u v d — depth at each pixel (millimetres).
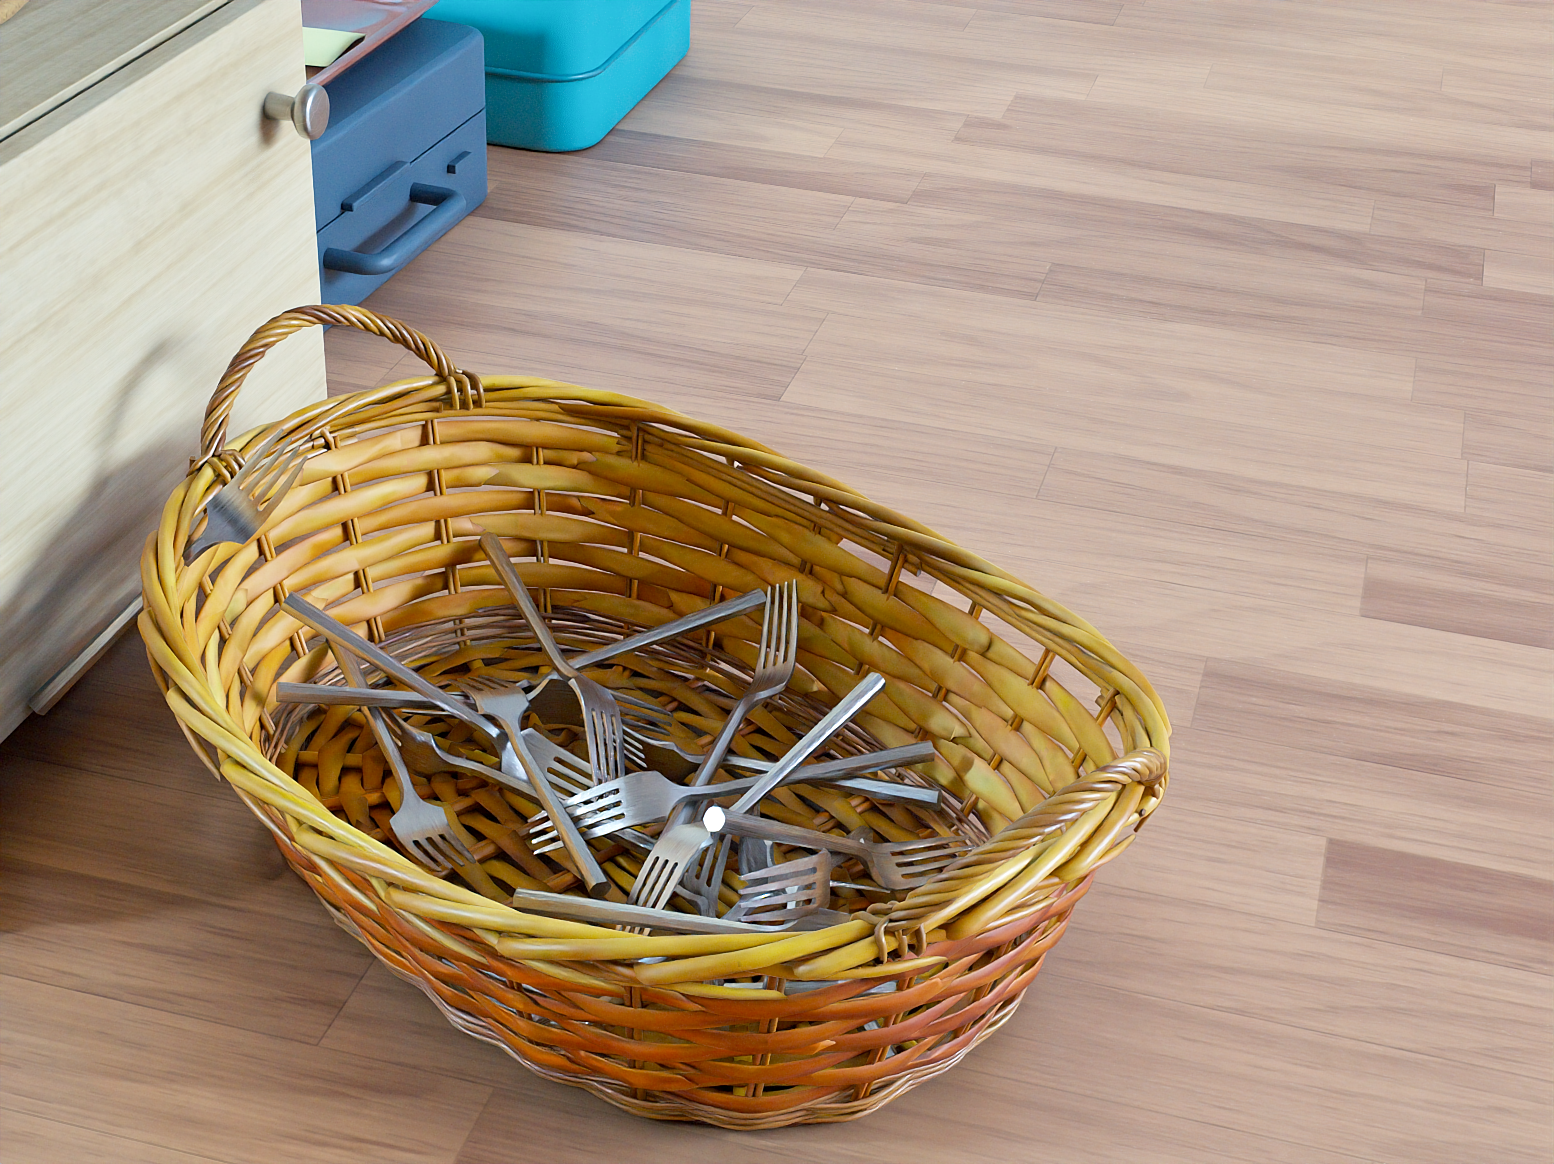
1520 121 1932
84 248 1045
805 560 1132
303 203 1251
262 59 1178
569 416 1169
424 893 852
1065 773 1001
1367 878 1063
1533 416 1470
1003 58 2018
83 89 1060
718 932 916
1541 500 1376
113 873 1030
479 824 1058
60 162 1014
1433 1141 922
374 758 1093
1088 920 1029
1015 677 1045
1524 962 1017
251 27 1161
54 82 1053
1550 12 2189
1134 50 2050
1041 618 1026
